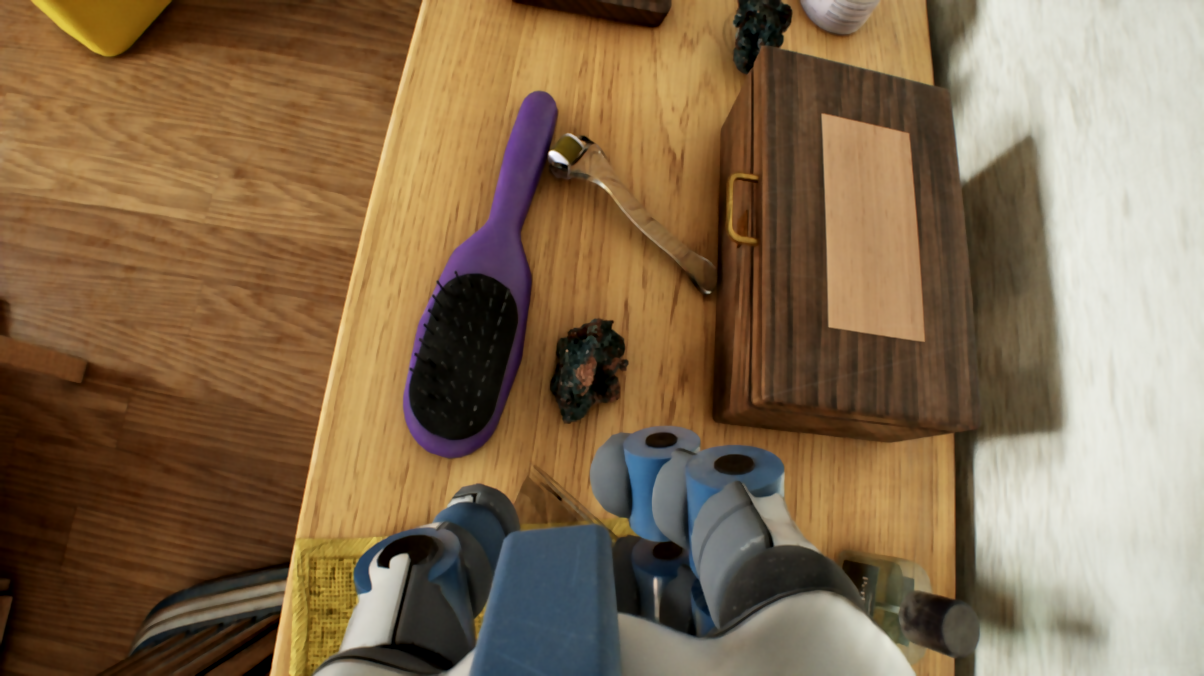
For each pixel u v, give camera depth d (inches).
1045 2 13.27
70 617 40.83
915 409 10.69
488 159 14.38
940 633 9.18
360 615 4.19
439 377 11.50
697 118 15.39
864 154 11.90
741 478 4.54
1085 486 10.82
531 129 13.92
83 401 44.66
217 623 33.97
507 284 12.98
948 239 11.69
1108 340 10.73
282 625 11.41
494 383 12.34
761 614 2.93
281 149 51.92
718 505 4.26
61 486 42.92
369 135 53.26
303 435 46.37
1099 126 11.43
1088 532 10.59
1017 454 12.77
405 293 13.34
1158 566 9.08
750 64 14.95
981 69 15.60
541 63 15.22
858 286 11.13
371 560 4.90
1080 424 11.15
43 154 49.05
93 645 40.61
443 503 12.37
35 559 41.41
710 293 14.23
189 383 46.14
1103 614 9.97
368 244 13.50
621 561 5.90
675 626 5.21
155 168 50.05
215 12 54.55
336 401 12.58
